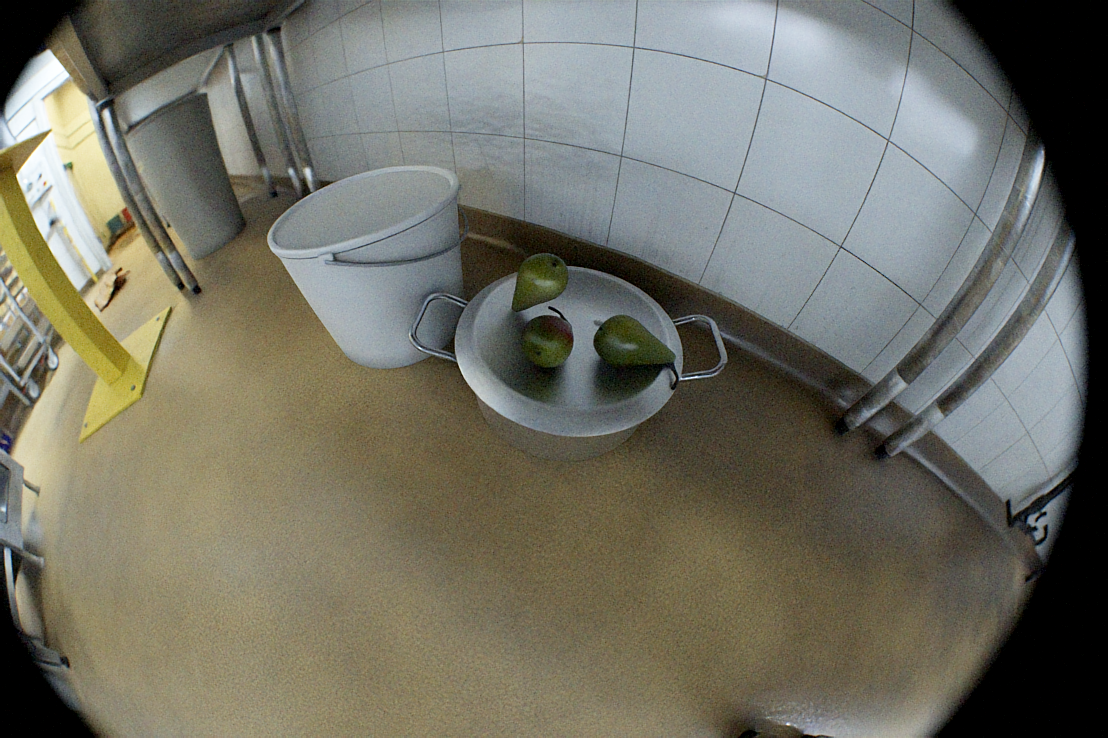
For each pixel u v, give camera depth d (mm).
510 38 384
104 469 343
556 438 368
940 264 184
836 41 119
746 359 545
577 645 277
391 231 346
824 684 143
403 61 509
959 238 133
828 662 168
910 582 182
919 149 126
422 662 261
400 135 694
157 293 824
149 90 497
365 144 785
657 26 263
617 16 278
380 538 365
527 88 453
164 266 699
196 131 611
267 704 169
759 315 498
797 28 145
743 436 443
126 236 2065
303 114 823
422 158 718
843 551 283
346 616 291
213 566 295
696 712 187
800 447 417
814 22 120
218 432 453
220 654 200
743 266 464
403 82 558
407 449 451
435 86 534
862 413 358
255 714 148
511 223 716
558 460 427
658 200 485
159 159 541
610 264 639
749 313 507
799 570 288
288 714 169
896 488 317
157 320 676
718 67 266
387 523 380
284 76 609
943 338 185
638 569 335
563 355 356
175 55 269
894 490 316
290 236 375
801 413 459
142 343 611
